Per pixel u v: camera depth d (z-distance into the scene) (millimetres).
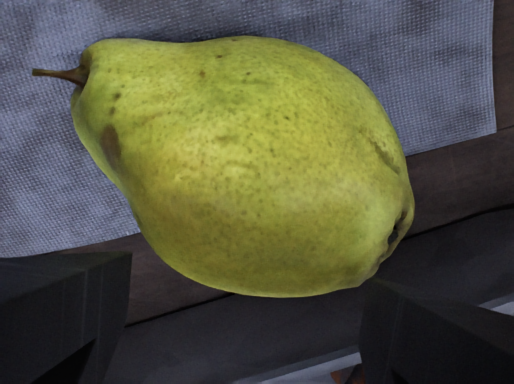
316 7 242
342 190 200
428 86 269
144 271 311
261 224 196
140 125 207
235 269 203
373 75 262
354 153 204
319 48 252
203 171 196
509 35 261
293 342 296
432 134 284
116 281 120
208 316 319
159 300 324
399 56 259
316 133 201
